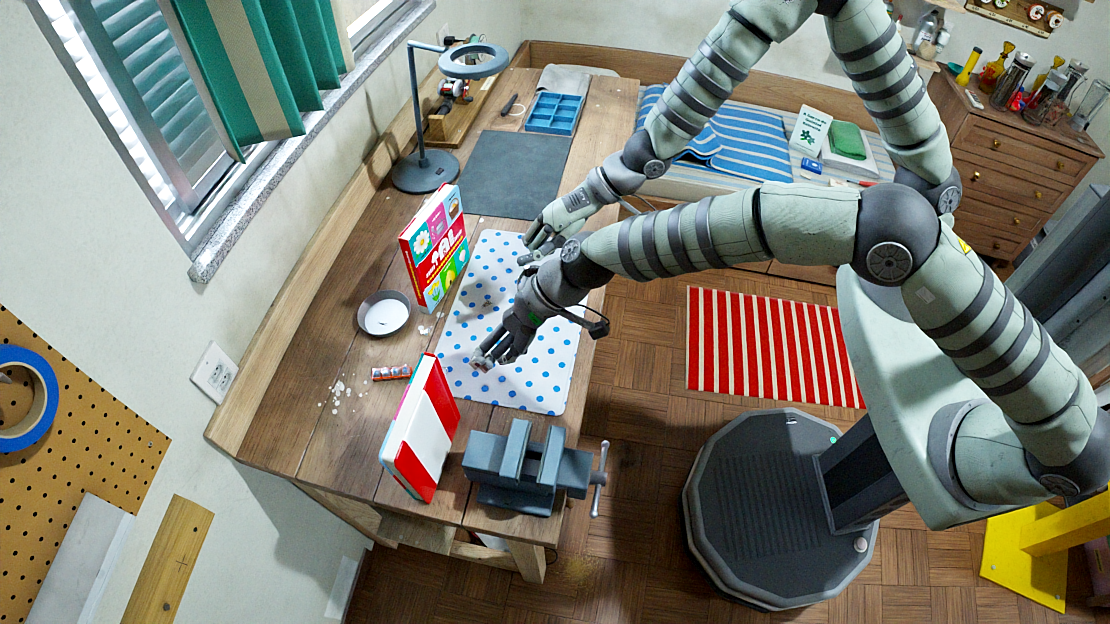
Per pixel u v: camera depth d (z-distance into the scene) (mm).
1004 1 1540
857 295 820
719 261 536
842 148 2002
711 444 1497
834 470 1340
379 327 981
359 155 1140
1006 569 1409
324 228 1022
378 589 1465
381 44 1088
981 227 2077
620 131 1367
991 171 1836
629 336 2036
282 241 913
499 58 891
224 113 611
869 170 1983
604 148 1319
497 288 1038
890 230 406
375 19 1086
